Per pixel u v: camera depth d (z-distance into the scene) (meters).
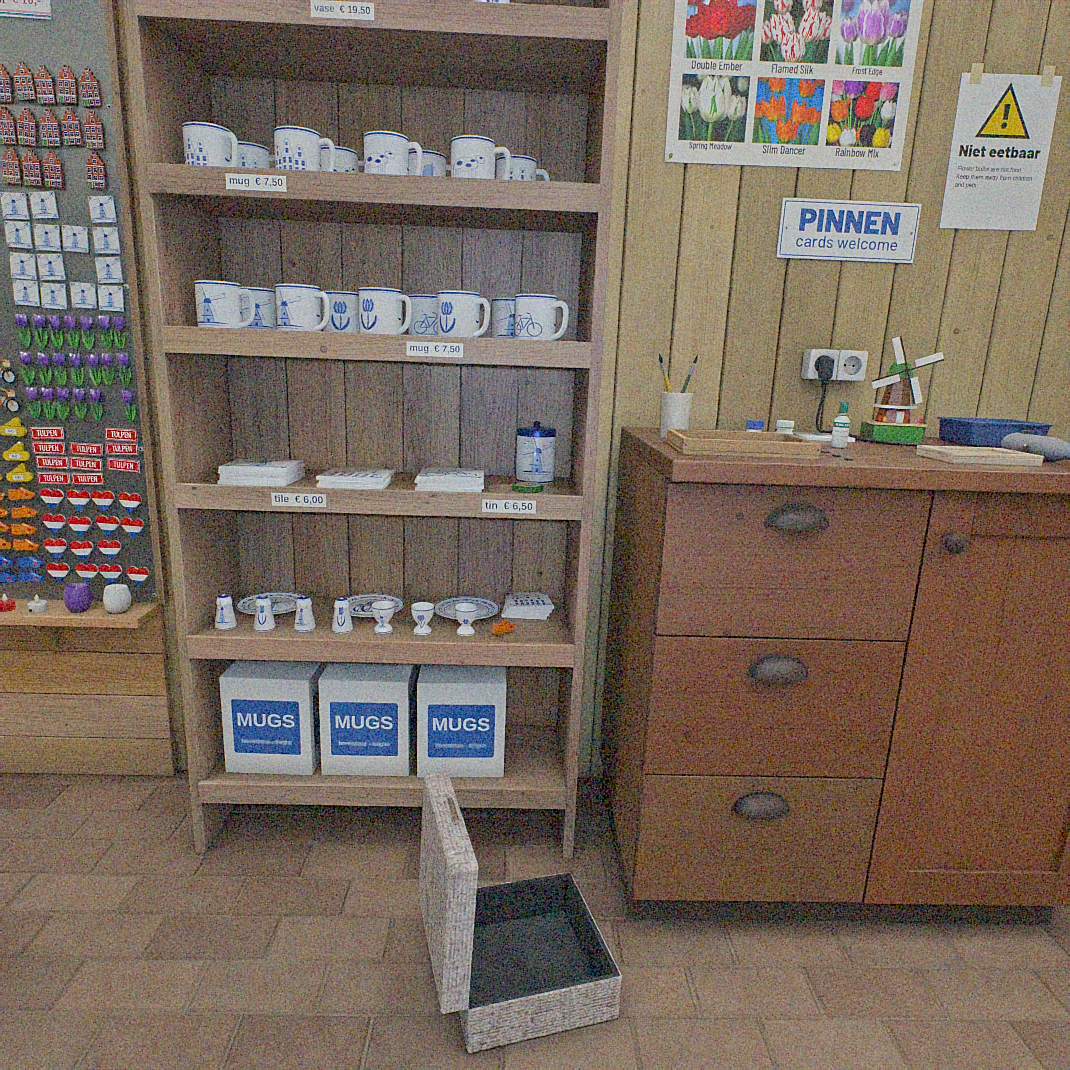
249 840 1.584
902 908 1.411
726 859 1.306
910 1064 1.131
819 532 1.163
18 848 1.532
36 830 1.591
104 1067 1.077
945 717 1.257
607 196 1.249
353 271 1.537
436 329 1.463
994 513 1.163
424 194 1.232
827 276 1.586
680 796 1.272
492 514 1.368
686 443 1.168
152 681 1.745
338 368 1.584
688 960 1.310
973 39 1.481
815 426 1.664
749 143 1.516
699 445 1.168
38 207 1.491
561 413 1.619
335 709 1.519
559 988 1.140
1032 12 1.473
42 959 1.264
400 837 1.612
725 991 1.249
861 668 1.222
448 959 1.063
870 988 1.265
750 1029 1.179
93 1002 1.182
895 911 1.413
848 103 1.502
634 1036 1.162
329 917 1.382
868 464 1.129
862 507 1.155
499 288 1.552
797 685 1.227
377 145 1.274
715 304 1.594
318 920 1.369
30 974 1.229
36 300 1.534
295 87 1.451
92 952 1.279
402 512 1.363
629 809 1.380
